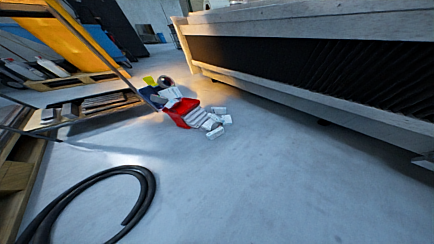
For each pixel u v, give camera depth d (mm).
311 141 768
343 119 724
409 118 459
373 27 374
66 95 1345
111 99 834
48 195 523
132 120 960
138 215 443
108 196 518
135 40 2902
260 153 695
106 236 417
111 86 1558
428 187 541
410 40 346
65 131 858
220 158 670
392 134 604
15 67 1216
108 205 491
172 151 710
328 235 416
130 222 427
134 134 829
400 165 629
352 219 451
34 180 572
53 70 1373
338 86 564
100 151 713
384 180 567
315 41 516
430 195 514
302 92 695
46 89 1432
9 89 1495
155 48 4983
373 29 377
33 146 723
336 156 676
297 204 491
